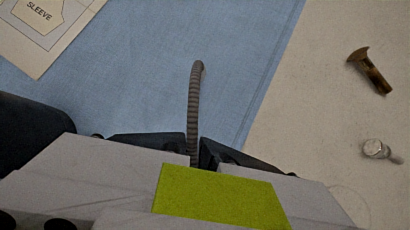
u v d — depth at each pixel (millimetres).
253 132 221
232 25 245
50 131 175
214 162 83
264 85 230
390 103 225
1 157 136
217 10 249
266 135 220
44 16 250
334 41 240
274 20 245
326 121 222
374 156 202
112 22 248
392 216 203
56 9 252
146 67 236
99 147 66
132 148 70
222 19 246
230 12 248
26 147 152
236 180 51
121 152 66
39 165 53
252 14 247
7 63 240
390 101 225
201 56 238
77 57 240
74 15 250
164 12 250
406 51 236
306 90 229
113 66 237
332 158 215
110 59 239
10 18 250
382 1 249
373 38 240
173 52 239
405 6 247
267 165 95
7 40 245
